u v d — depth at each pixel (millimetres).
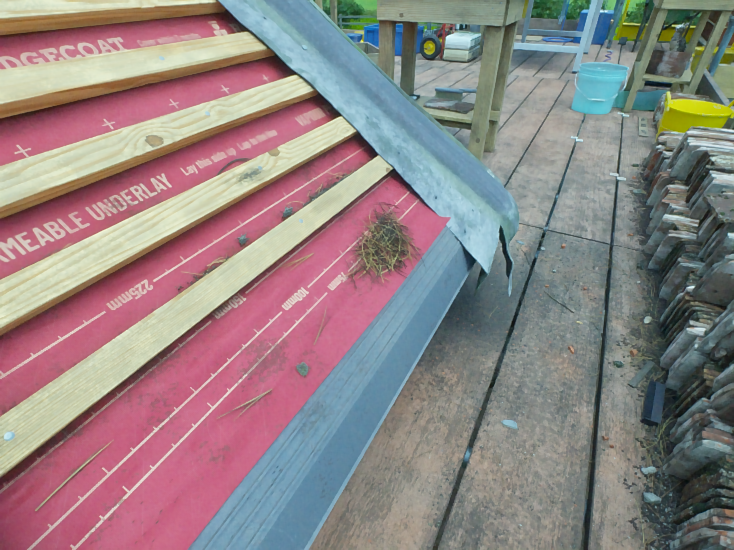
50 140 461
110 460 368
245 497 406
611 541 721
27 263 399
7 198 387
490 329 1145
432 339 1116
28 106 445
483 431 893
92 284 426
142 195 498
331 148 742
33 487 335
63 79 465
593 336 1123
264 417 452
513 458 844
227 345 475
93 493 350
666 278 1213
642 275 1346
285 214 604
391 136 826
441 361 1053
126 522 351
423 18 1781
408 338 652
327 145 704
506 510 763
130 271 454
